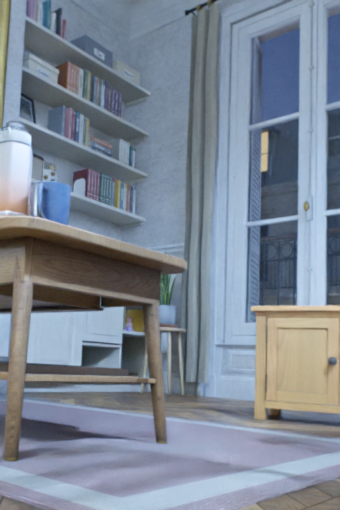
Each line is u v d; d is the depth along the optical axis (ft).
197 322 12.079
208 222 12.090
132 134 14.013
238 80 12.588
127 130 13.788
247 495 2.667
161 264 4.189
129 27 14.707
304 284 11.044
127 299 4.137
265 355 7.121
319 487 3.036
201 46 12.732
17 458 3.245
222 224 12.322
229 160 12.517
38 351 10.179
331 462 3.794
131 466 3.280
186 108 13.370
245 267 12.021
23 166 3.814
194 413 7.474
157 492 2.636
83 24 13.631
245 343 11.586
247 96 12.411
